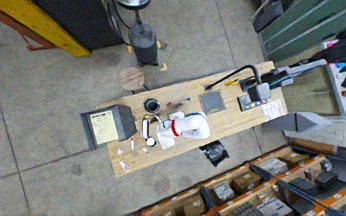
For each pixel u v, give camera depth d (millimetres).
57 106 1641
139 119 943
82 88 1717
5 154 1495
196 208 1575
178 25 2081
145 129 826
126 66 1859
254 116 1158
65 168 1611
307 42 1719
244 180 1816
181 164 1927
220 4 2284
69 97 1677
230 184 1924
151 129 956
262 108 1183
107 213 1673
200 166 1988
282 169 1883
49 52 1665
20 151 1527
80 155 1656
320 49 1544
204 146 1624
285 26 1918
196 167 1973
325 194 1584
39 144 1571
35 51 1633
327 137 1713
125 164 847
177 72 2019
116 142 898
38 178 1545
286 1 2104
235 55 2273
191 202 1692
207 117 1059
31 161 1542
